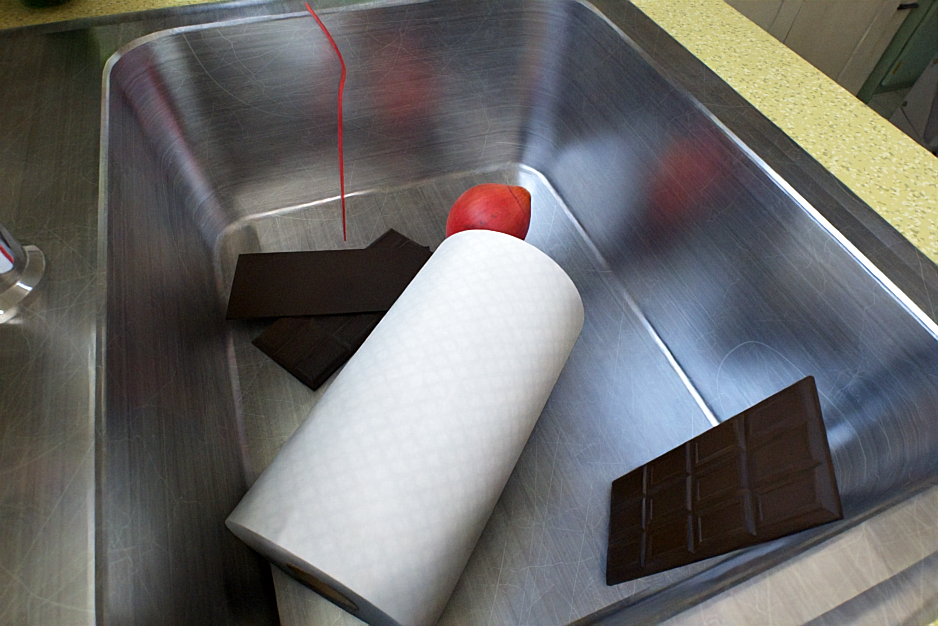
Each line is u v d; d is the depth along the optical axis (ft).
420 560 0.866
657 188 1.445
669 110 1.337
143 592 0.674
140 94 1.335
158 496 0.802
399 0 1.481
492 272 1.158
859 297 0.994
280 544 0.811
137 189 1.162
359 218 1.812
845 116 1.269
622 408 1.442
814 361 1.115
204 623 0.811
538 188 1.950
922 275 0.955
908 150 1.201
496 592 1.160
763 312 1.210
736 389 1.341
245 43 1.409
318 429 0.957
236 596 0.973
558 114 1.803
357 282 1.601
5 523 0.629
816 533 0.725
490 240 1.221
